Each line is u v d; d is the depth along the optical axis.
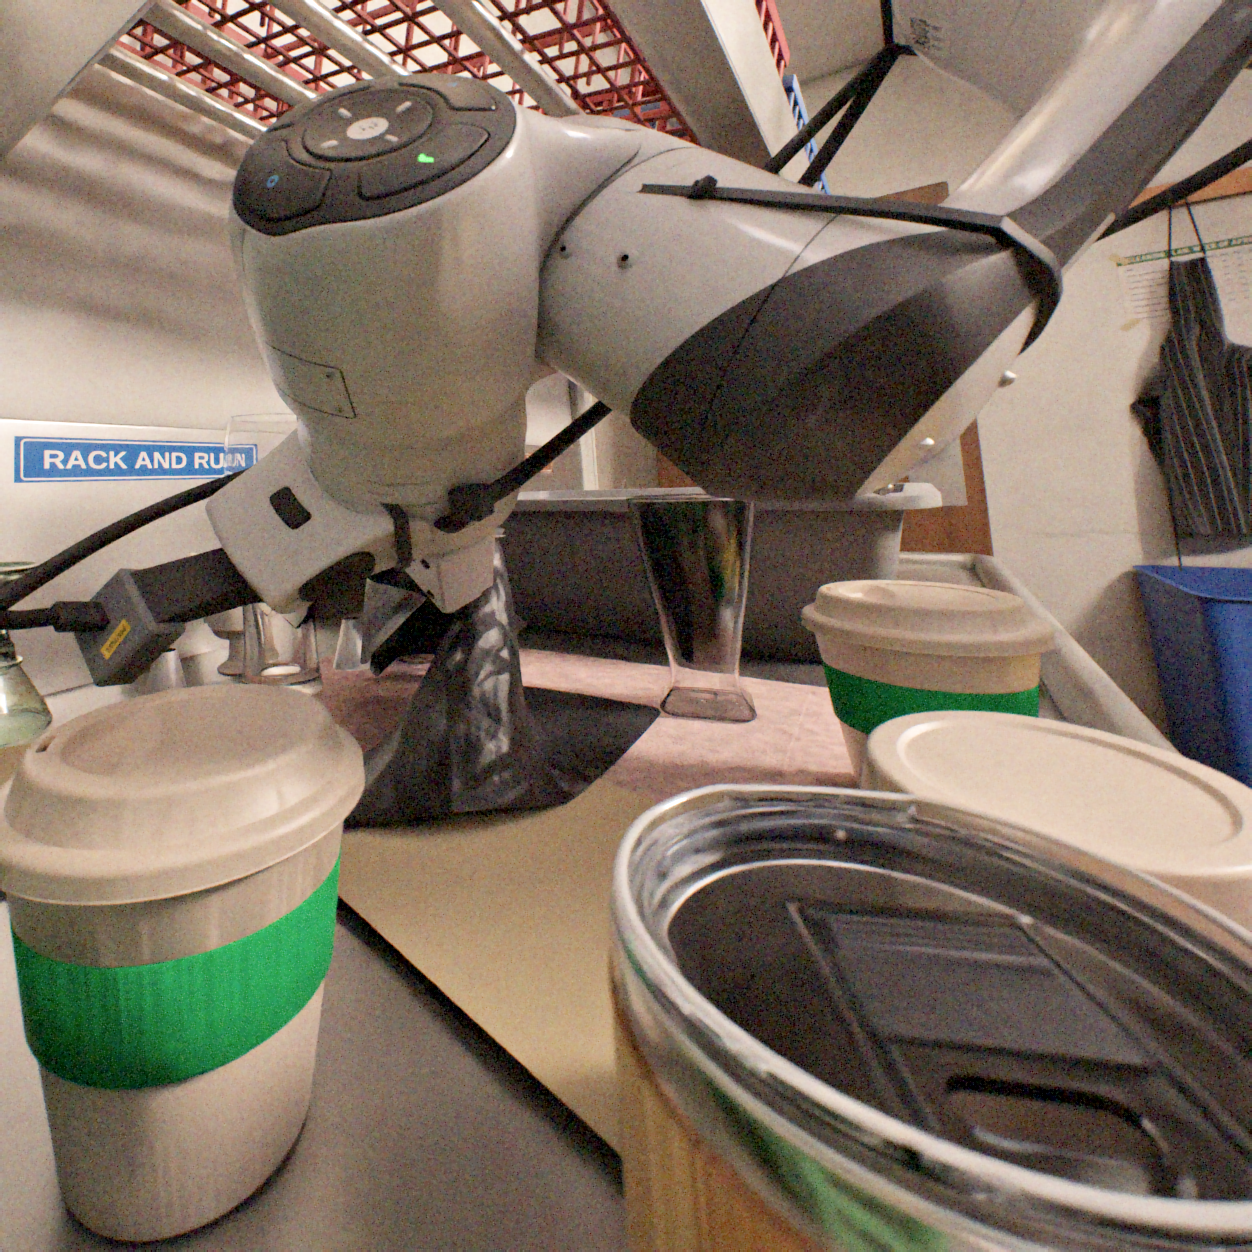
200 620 0.649
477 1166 0.154
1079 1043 0.064
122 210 0.650
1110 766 0.132
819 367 0.148
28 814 0.145
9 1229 0.144
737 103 0.535
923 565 1.034
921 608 0.277
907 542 1.831
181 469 0.647
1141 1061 0.062
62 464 0.557
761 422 0.158
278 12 0.849
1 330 0.552
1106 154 0.164
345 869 0.266
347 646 0.558
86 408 0.603
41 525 0.539
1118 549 1.711
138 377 0.647
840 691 0.305
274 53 0.728
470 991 0.200
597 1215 0.143
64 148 0.609
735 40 0.484
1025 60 0.223
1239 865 0.101
